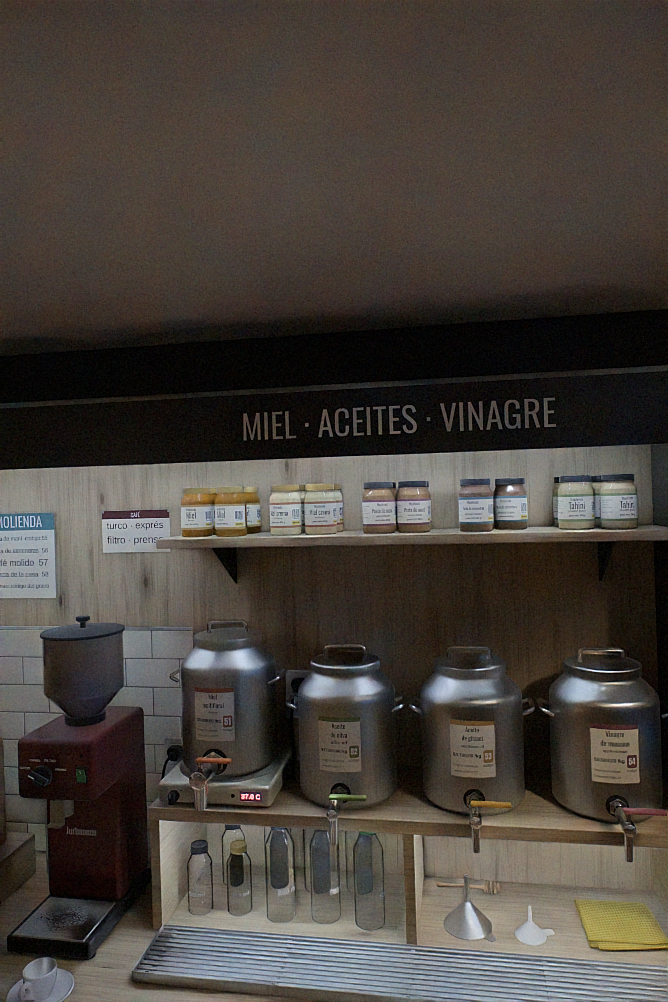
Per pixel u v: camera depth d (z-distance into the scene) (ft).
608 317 5.306
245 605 5.782
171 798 4.843
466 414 4.555
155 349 5.947
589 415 4.421
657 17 1.977
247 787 4.832
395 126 2.523
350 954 4.601
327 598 5.661
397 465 5.561
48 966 4.357
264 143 2.617
